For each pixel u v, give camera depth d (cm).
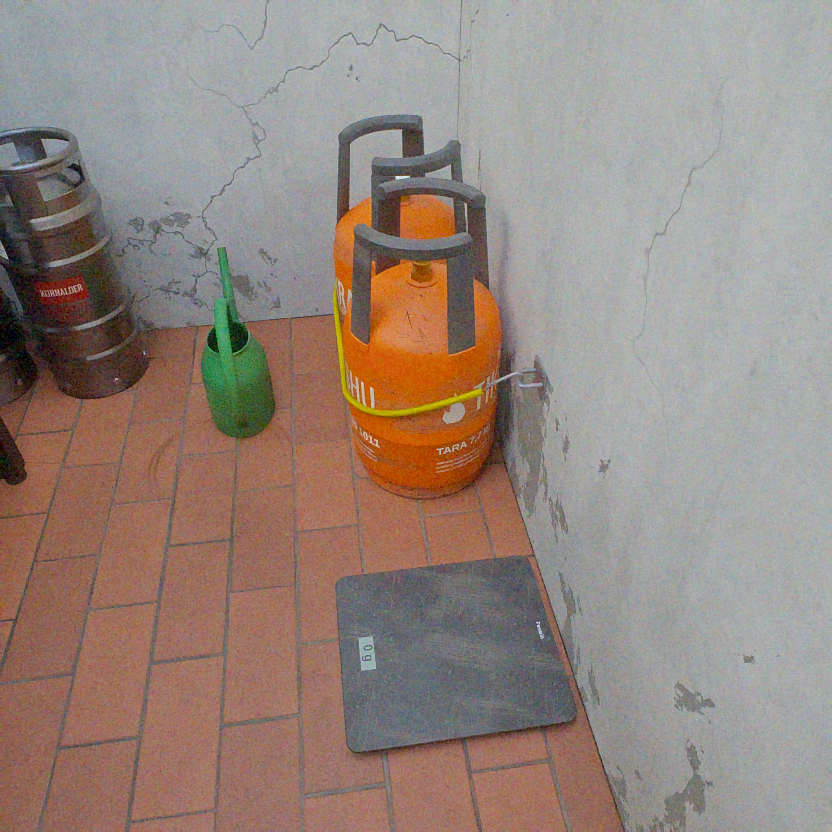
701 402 68.6
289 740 113.3
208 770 110.1
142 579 136.0
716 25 59.7
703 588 72.0
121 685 120.4
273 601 132.1
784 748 60.6
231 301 176.3
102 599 132.9
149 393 176.3
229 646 125.5
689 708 78.0
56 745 113.2
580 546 110.2
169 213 175.3
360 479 154.2
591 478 102.0
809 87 49.3
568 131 97.0
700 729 75.9
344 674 118.3
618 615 96.8
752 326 58.9
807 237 51.1
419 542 141.7
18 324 176.8
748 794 67.3
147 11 146.9
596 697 110.0
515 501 149.2
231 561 139.0
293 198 177.2
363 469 156.5
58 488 153.4
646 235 76.7
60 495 151.9
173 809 106.0
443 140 172.8
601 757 110.5
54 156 141.2
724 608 68.2
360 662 119.9
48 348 166.0
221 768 110.2
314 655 124.0
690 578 74.6
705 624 72.4
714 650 71.0
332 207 180.1
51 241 148.0
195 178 170.6
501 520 145.5
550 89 102.5
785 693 59.6
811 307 51.4
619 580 95.1
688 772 79.9
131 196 171.3
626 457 88.4
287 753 111.8
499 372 153.6
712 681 72.1
